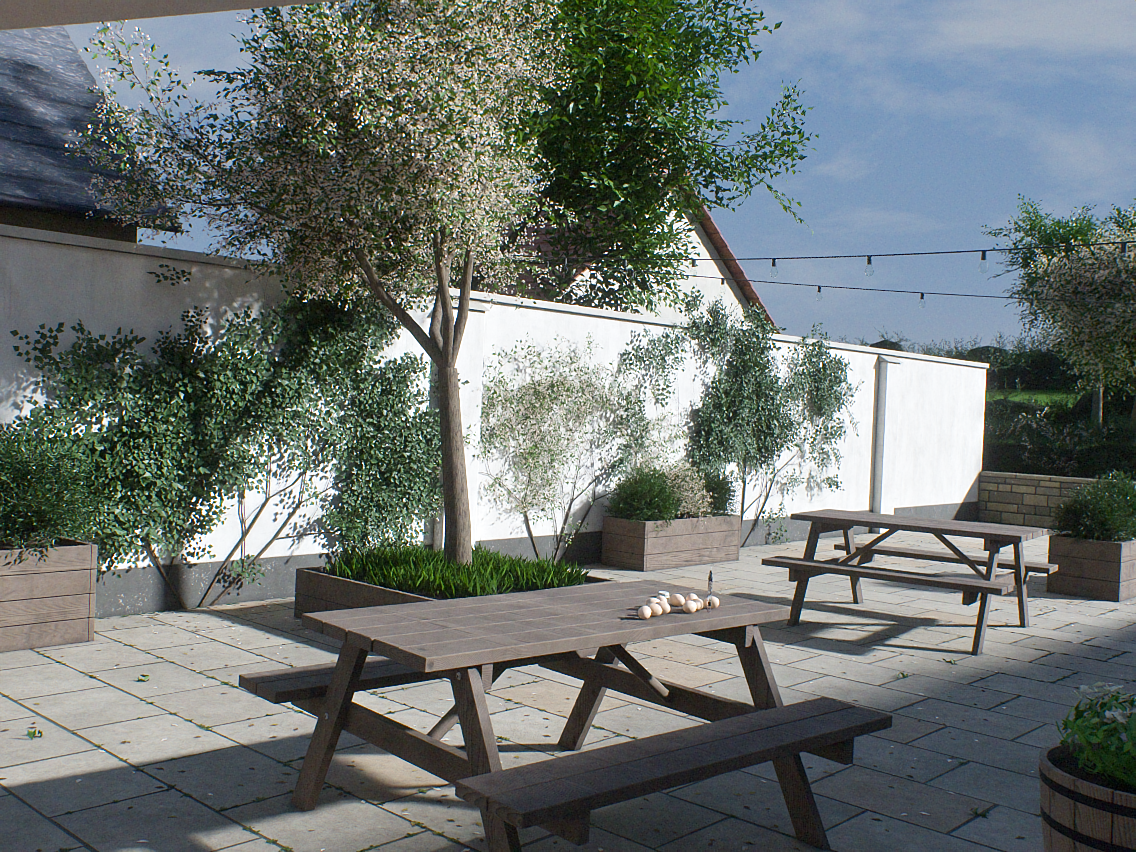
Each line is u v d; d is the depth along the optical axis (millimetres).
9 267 6489
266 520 7801
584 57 9670
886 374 14150
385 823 3787
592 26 9822
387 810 3913
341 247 6888
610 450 10462
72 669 5661
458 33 6557
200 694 5298
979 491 16614
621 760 3141
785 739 3413
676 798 4155
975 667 6615
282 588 7908
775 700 3883
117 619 6928
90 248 6829
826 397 13026
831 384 13159
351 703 3759
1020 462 20363
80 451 6710
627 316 10504
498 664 3641
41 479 6271
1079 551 9597
